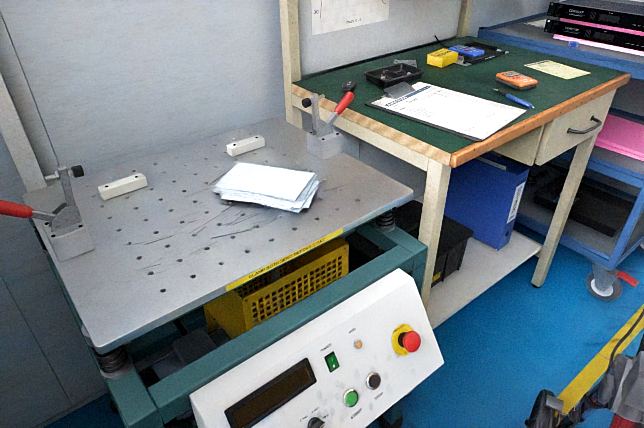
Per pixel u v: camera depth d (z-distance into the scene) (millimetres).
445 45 1562
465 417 1363
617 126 1716
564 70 1331
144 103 1113
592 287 1750
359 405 813
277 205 883
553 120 1147
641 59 1412
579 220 1809
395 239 989
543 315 1687
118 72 1044
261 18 1206
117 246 794
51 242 736
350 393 799
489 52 1468
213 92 1214
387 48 1478
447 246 1471
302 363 758
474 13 1750
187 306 684
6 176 995
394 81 1227
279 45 1277
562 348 1565
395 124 1033
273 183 899
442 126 1011
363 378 823
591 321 1662
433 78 1286
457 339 1601
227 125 1286
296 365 752
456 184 1713
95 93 1033
